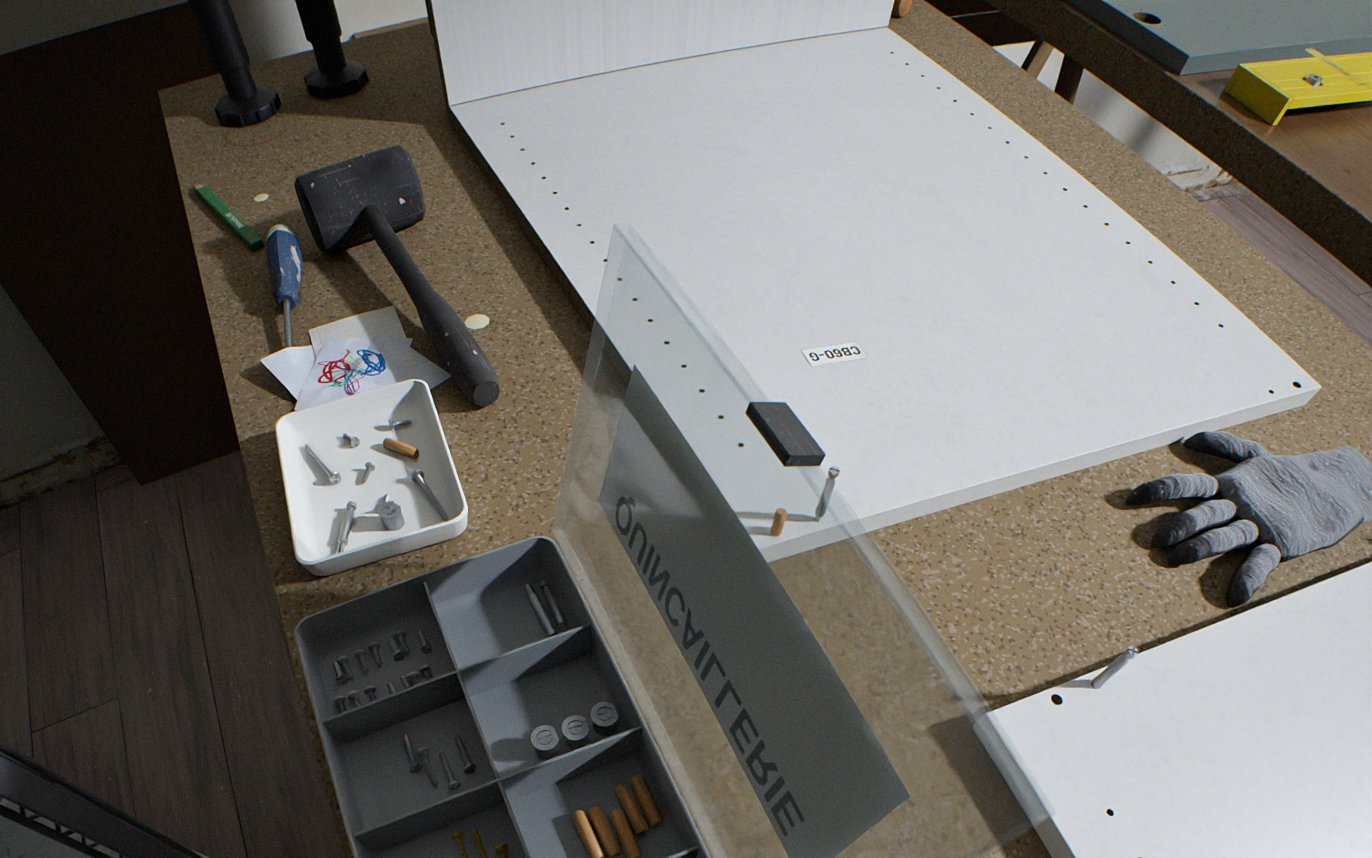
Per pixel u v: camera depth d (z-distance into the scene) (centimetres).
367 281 56.1
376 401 48.7
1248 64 62.3
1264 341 50.0
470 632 42.7
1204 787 36.9
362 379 51.3
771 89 63.8
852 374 48.2
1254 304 54.4
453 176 61.8
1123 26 68.0
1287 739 37.8
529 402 50.1
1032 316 50.7
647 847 37.9
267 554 45.8
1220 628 40.5
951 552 44.7
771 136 60.3
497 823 38.5
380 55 72.1
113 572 141.9
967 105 62.7
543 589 43.2
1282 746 37.7
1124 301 51.5
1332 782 36.8
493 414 49.7
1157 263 53.4
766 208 55.9
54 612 138.9
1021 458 45.3
